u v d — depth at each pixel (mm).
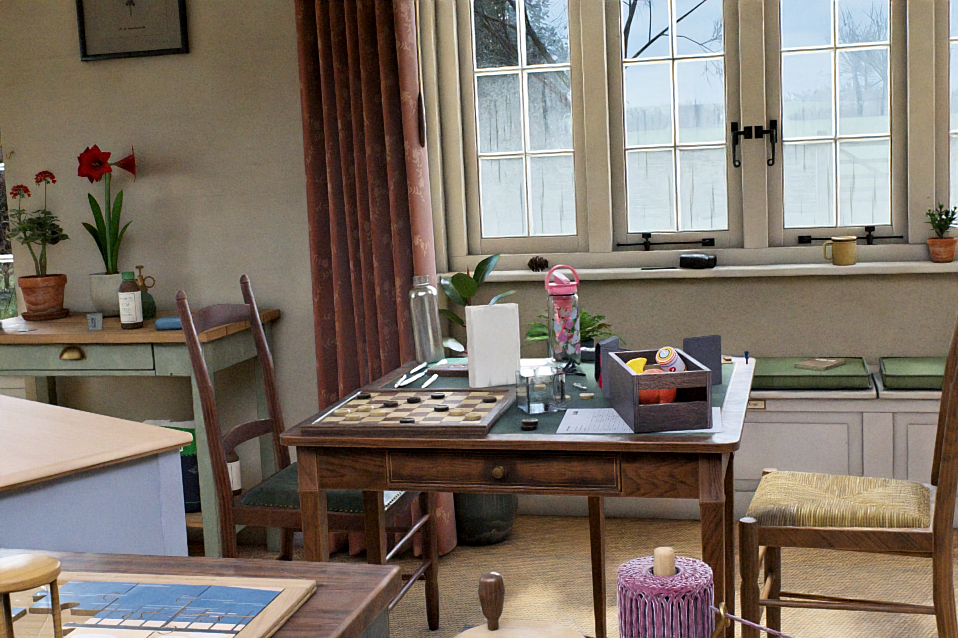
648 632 976
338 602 1072
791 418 3893
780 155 4291
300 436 2272
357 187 3581
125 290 3491
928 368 3829
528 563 3656
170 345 3437
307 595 1083
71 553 1249
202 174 3874
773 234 4333
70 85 3953
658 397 2253
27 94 3998
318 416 2364
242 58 3787
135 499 2053
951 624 2426
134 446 2022
